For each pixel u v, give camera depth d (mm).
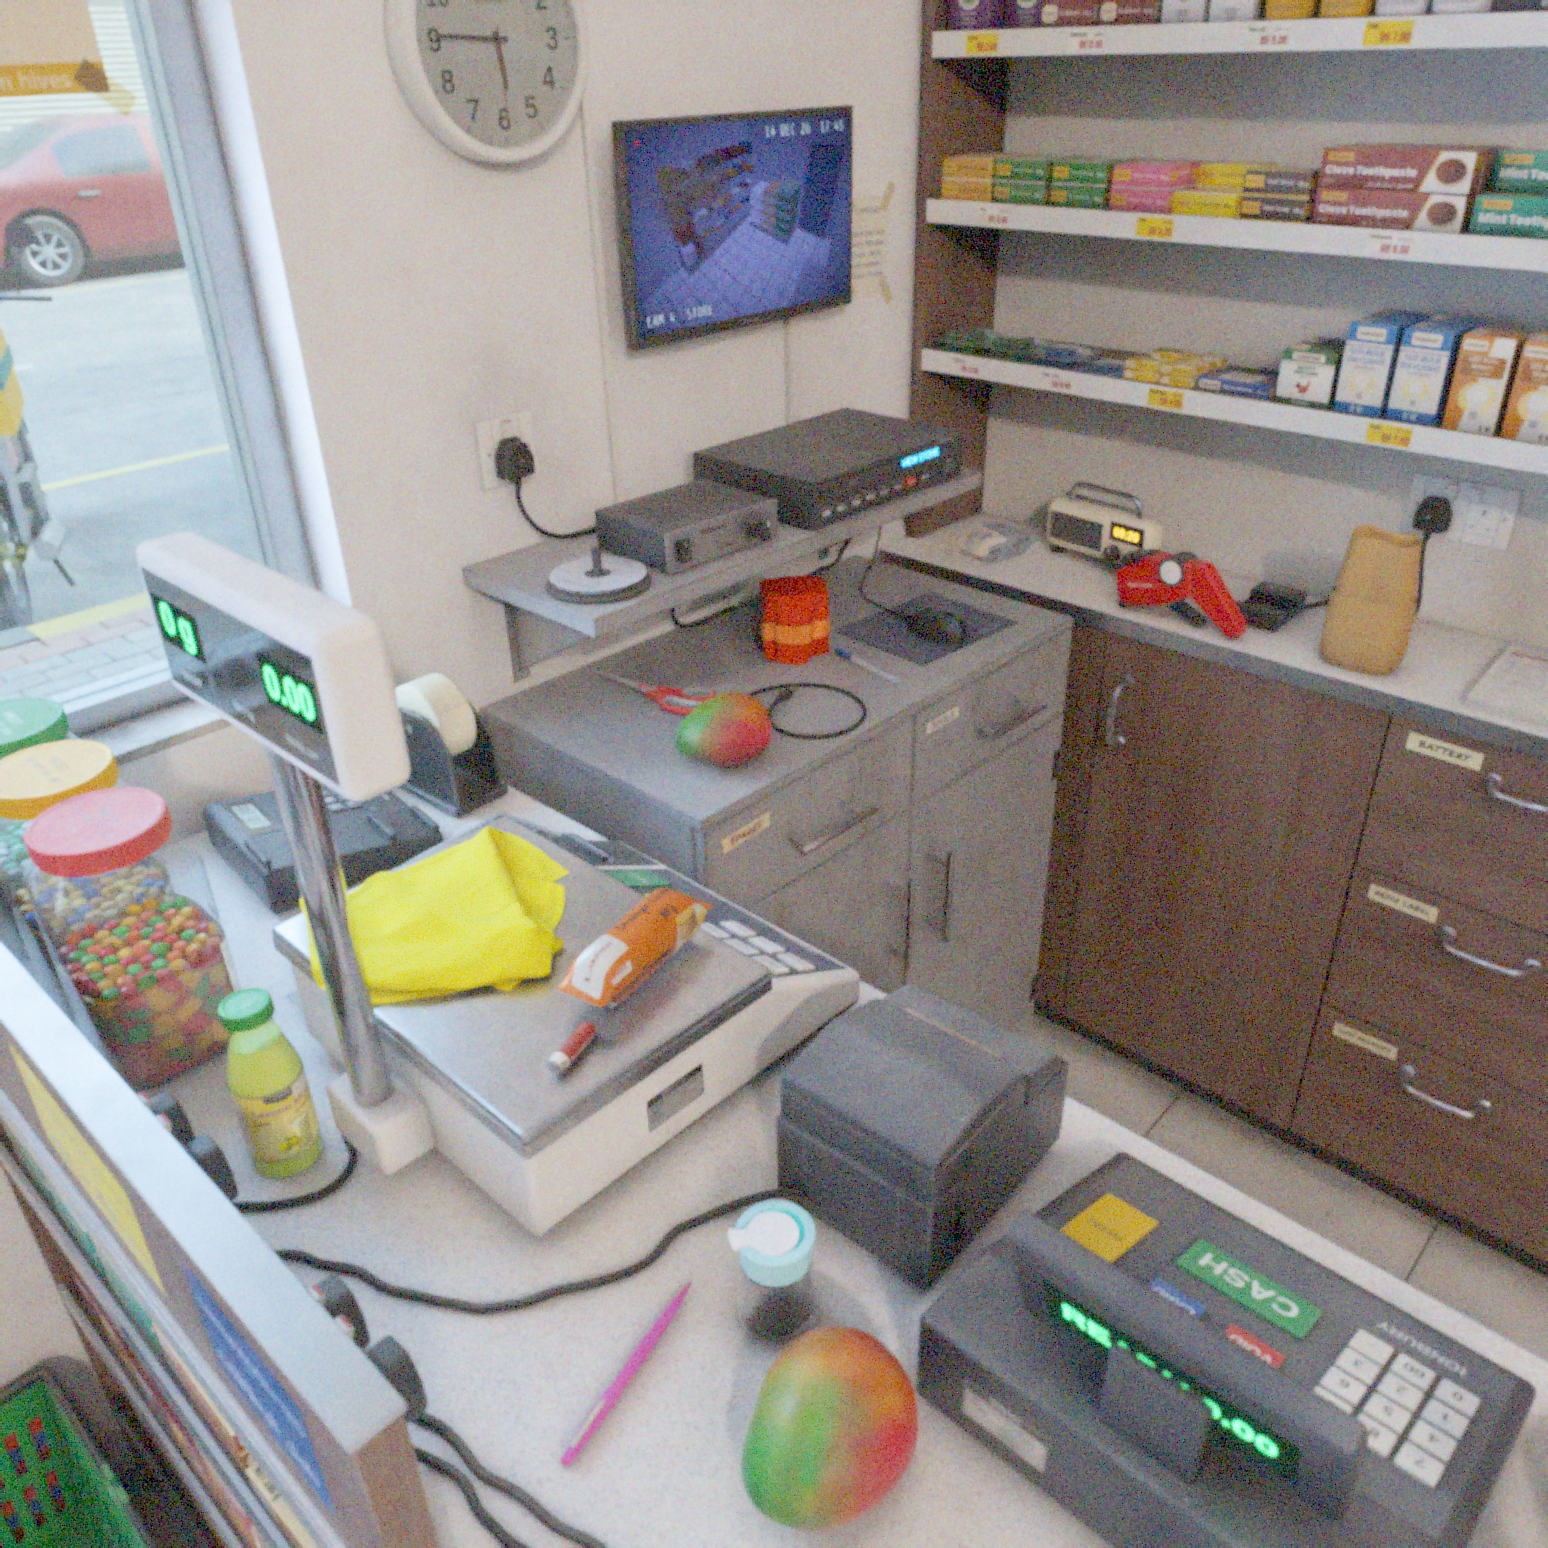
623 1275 921
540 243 1580
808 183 1789
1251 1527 677
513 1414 834
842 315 2021
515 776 1742
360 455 1497
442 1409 839
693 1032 976
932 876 1915
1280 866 1947
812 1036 1148
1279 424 1769
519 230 1552
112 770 1139
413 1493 681
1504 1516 763
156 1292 912
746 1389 846
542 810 1502
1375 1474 708
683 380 1823
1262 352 1952
